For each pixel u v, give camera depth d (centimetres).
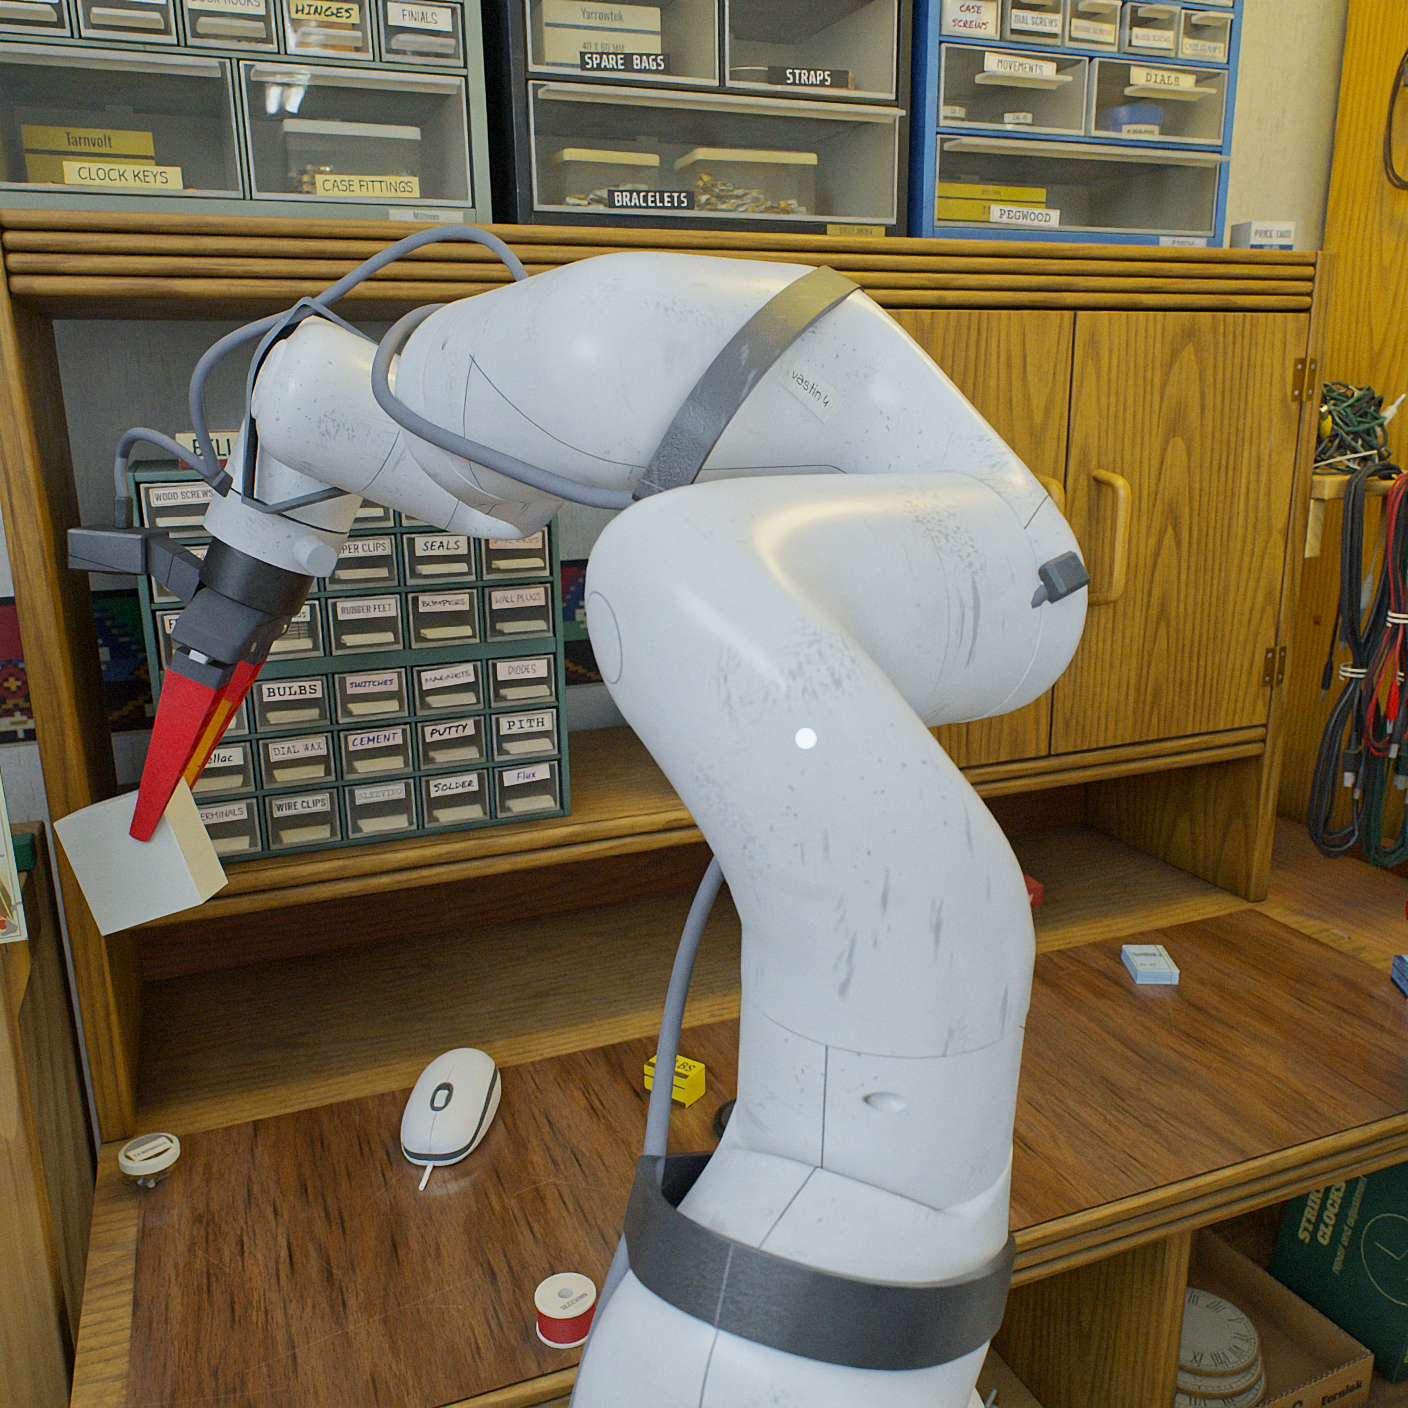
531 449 43.1
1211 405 109.3
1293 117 141.4
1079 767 113.4
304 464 61.7
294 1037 102.2
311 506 68.8
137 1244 77.4
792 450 44.0
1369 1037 99.5
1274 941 116.7
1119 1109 90.2
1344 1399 103.8
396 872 91.7
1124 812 141.8
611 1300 32.7
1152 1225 81.1
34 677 79.4
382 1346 68.9
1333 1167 86.7
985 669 38.3
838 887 31.6
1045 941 117.7
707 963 114.2
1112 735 113.8
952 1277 31.4
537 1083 94.7
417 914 120.5
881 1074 33.3
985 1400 103.1
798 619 31.1
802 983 33.6
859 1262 31.3
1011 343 100.4
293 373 59.1
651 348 39.6
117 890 74.3
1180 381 107.5
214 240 77.5
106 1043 86.4
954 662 37.3
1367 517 141.1
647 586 32.4
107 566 70.0
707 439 39.9
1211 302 106.6
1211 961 112.9
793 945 33.2
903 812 31.0
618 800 102.0
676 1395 29.4
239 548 68.6
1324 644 148.5
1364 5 134.6
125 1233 78.6
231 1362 67.9
